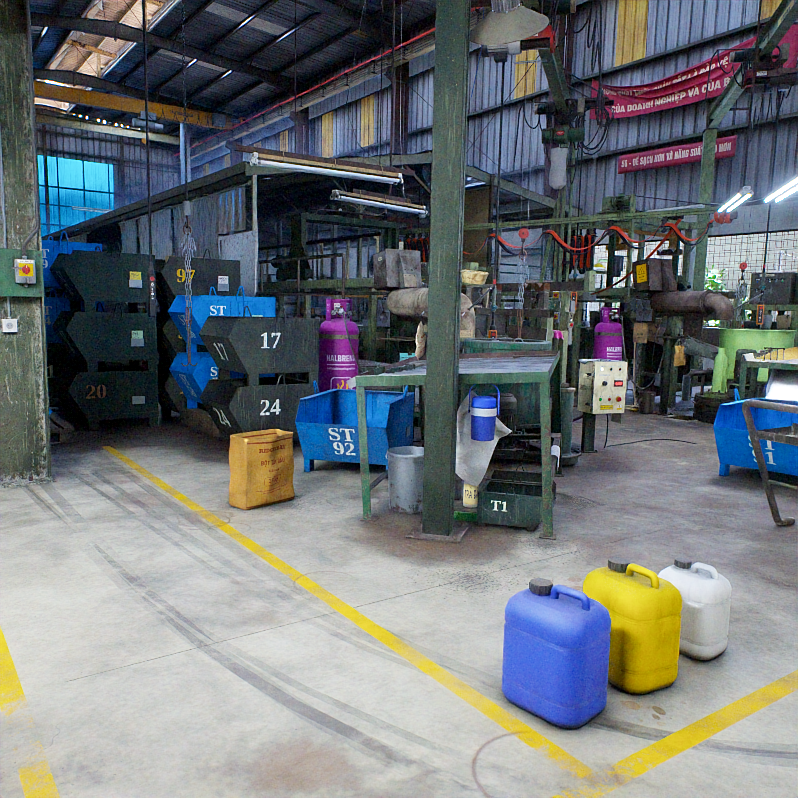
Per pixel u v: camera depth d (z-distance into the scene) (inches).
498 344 227.60
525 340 250.32
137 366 298.30
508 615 88.47
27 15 178.98
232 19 814.03
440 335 149.23
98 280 266.47
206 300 259.45
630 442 271.76
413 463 169.58
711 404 325.18
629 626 91.47
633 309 373.79
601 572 97.82
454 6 140.85
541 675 85.42
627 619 91.72
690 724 86.53
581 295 402.46
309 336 244.81
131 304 297.96
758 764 79.32
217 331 253.50
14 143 184.65
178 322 275.78
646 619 90.79
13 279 184.43
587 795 73.42
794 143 472.63
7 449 191.85
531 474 183.71
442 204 145.93
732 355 324.32
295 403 244.78
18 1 181.74
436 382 150.62
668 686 94.51
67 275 261.42
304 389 246.11
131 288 273.41
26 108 185.27
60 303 289.92
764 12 484.05
